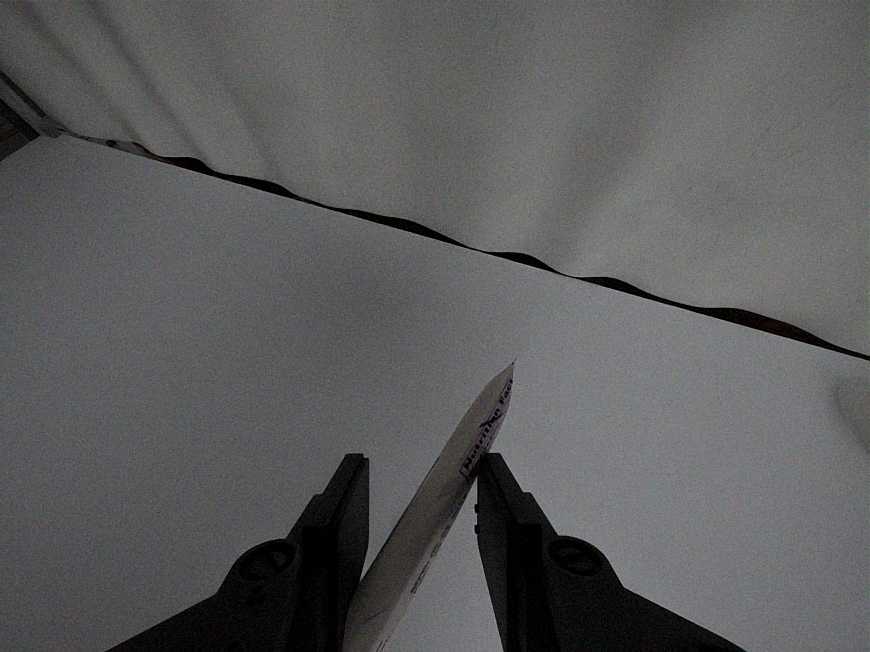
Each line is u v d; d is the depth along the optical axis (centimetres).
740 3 22.5
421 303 47.3
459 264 50.7
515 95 32.0
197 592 31.6
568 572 5.6
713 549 33.5
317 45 35.6
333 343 44.2
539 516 8.2
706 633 5.1
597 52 28.3
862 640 30.3
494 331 45.2
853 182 29.1
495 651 29.8
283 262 50.7
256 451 37.7
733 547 33.6
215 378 41.8
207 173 126.1
